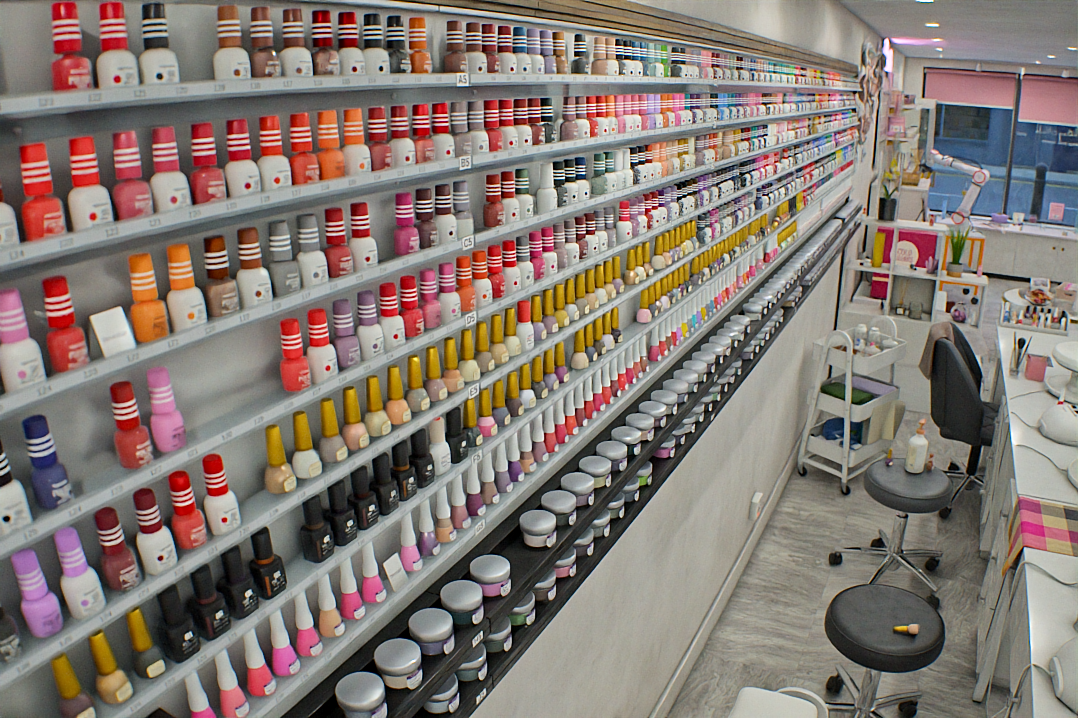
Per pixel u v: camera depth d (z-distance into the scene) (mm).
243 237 644
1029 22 3538
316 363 746
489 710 1286
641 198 1425
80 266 541
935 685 2447
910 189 5515
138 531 621
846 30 3751
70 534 532
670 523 2081
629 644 1941
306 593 824
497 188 981
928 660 1972
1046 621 1612
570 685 1613
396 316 842
